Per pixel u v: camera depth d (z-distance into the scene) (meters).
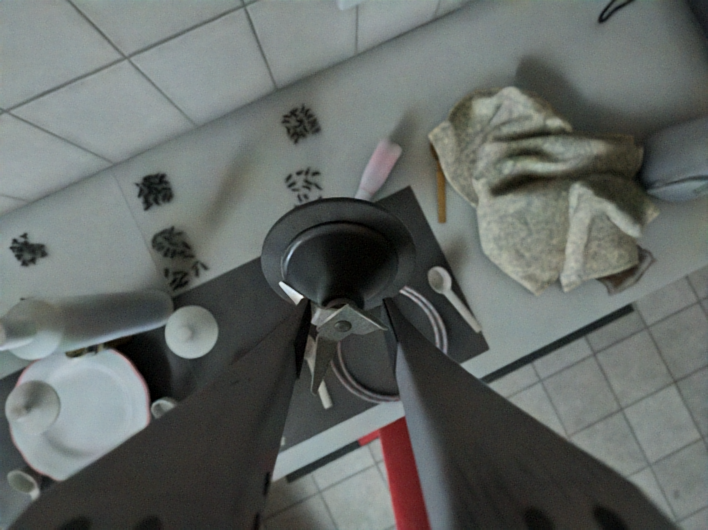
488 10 0.488
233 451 0.054
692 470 1.363
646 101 0.487
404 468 0.650
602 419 1.364
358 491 1.334
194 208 0.469
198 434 0.057
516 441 0.056
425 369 0.079
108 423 0.447
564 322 0.472
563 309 0.473
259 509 0.056
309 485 1.332
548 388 1.365
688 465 1.363
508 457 0.053
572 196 0.432
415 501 0.553
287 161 0.474
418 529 0.496
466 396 0.069
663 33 0.492
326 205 0.133
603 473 0.050
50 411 0.383
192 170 0.471
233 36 0.356
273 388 0.072
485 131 0.476
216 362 0.460
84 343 0.316
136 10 0.286
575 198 0.432
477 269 0.473
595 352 1.375
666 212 0.481
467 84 0.483
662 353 1.380
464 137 0.474
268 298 0.465
